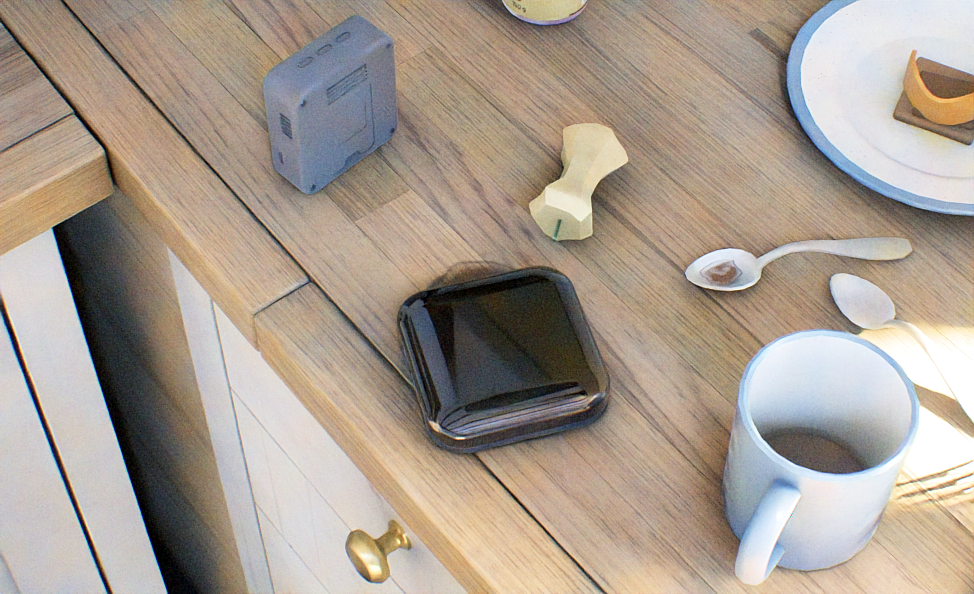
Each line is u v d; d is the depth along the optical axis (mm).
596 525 812
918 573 797
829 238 939
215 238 926
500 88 1010
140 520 1273
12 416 1090
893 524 816
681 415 857
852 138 971
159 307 1246
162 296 1220
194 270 944
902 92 1004
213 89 1004
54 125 981
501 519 813
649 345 886
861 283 910
